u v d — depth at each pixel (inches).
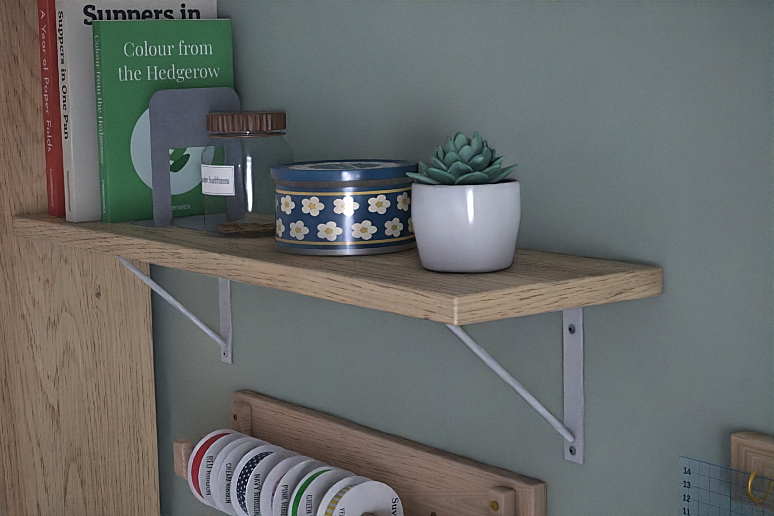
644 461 48.95
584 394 50.88
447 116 55.23
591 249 49.97
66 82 62.86
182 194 64.61
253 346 67.52
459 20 54.19
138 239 57.85
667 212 47.15
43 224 64.54
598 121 49.16
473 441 55.81
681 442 47.59
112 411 72.44
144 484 73.75
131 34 62.60
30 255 69.44
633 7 47.47
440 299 43.45
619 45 48.10
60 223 63.46
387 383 59.74
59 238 63.40
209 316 70.38
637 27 47.42
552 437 52.35
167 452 74.94
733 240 45.16
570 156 50.34
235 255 52.38
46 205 69.65
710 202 45.73
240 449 62.13
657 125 47.14
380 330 59.77
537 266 48.04
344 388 62.14
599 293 45.97
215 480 62.31
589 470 51.04
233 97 62.41
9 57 68.03
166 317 73.71
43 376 70.33
